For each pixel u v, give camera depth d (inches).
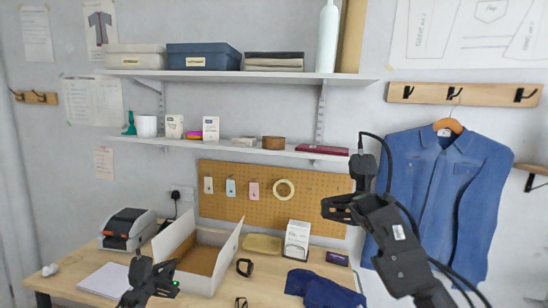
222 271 35.43
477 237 36.75
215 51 34.69
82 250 40.62
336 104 40.21
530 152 35.30
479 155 34.56
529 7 31.99
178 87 46.34
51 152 57.71
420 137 35.90
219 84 44.27
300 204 44.63
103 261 38.10
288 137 43.31
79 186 57.91
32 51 52.63
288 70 33.51
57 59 51.63
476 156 34.68
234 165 46.14
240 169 46.02
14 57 54.23
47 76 53.21
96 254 39.75
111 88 49.90
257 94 43.00
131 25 45.96
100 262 37.83
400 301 44.76
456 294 42.06
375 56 37.36
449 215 37.31
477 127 36.15
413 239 12.31
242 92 43.57
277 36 40.15
